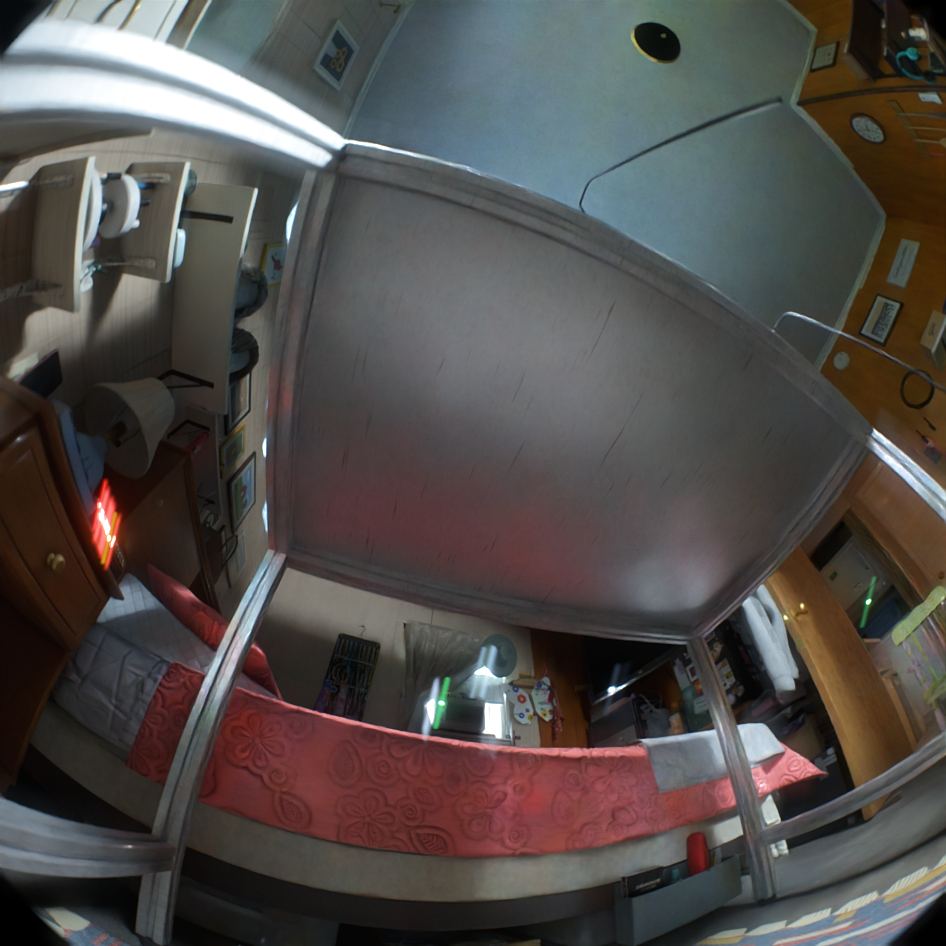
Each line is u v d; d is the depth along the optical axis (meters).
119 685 0.416
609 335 0.523
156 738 0.379
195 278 0.823
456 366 0.555
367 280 0.480
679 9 0.760
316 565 0.747
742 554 0.804
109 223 0.403
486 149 1.409
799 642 0.989
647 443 0.627
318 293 0.485
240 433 1.689
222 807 0.349
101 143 0.294
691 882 0.385
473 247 0.457
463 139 1.378
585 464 0.653
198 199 0.691
